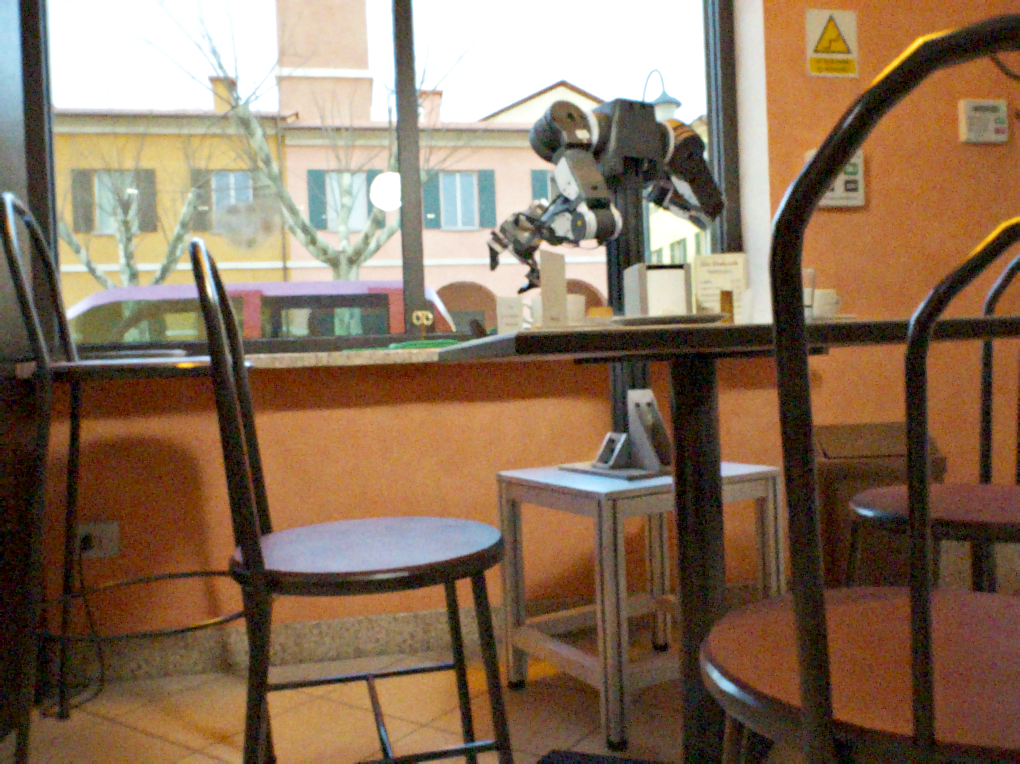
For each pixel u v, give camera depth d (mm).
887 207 2373
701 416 1284
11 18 1895
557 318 1203
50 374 1473
